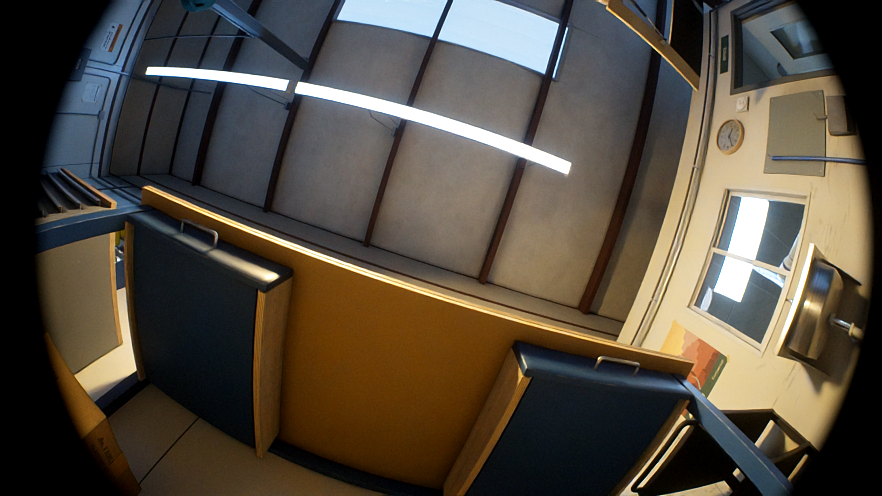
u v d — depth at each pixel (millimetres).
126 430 481
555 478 689
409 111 2374
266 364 637
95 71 1432
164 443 557
